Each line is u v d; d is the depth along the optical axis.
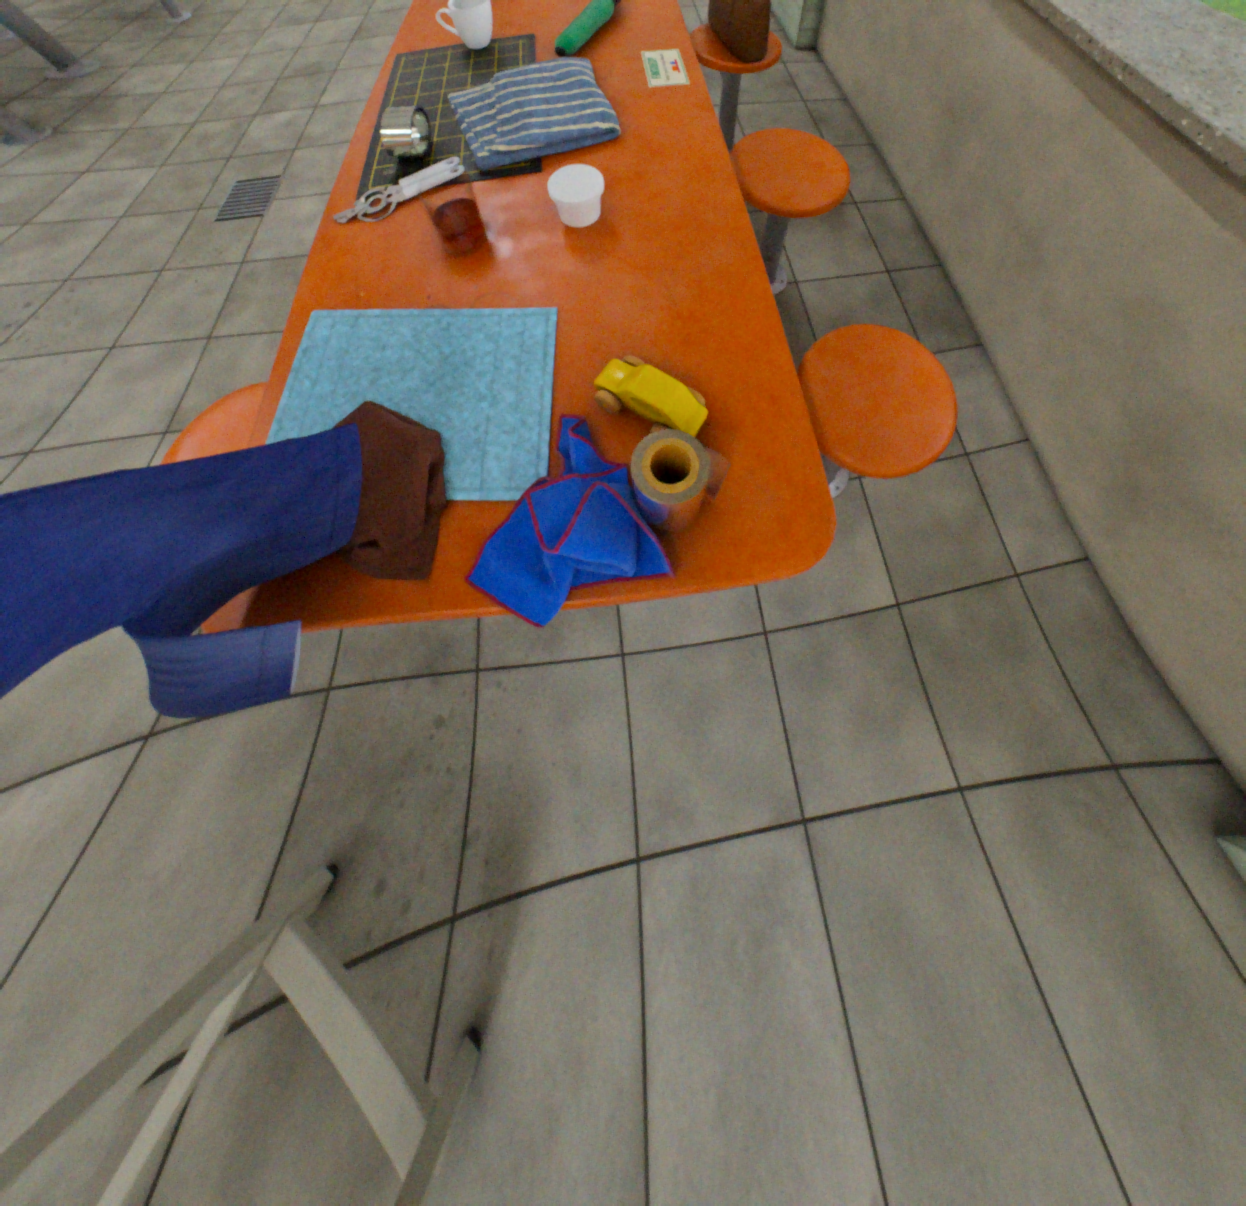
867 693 0.984
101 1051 0.788
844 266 1.707
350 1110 0.746
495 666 1.007
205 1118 0.755
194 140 2.114
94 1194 0.745
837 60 2.323
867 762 0.916
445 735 0.932
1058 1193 0.736
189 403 1.351
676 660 1.025
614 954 0.790
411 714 0.950
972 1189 0.730
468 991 0.778
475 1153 0.728
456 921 0.808
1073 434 1.168
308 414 0.588
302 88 2.356
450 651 1.021
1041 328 1.265
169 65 2.528
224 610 0.462
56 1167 0.554
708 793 0.888
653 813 0.871
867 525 1.206
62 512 0.275
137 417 1.322
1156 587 0.985
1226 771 0.940
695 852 0.844
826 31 2.394
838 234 1.792
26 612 0.277
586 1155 0.725
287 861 0.848
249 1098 0.757
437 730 0.936
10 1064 0.794
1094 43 0.935
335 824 0.866
